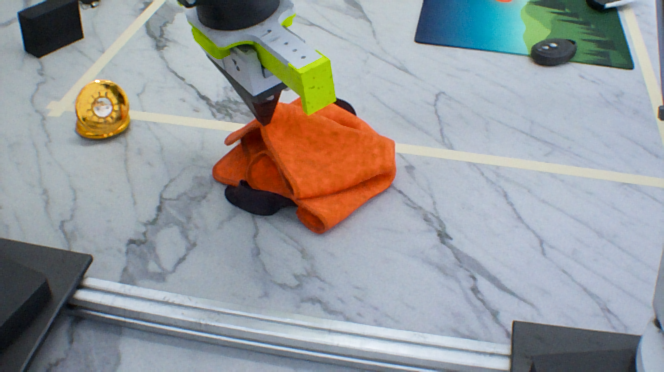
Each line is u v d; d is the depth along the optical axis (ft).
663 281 1.067
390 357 1.436
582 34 2.703
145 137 2.117
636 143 2.145
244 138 2.058
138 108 2.241
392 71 2.448
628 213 1.883
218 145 2.091
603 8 2.848
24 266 1.489
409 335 1.464
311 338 1.453
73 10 2.535
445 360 1.416
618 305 1.621
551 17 2.812
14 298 1.415
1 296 1.417
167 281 1.661
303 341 1.456
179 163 2.020
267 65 1.596
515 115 2.250
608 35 2.707
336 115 2.024
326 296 1.637
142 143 2.093
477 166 2.035
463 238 1.798
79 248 1.737
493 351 1.434
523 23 2.757
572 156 2.083
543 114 2.259
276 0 1.622
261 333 1.465
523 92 2.362
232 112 2.230
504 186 1.966
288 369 1.472
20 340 1.391
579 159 2.072
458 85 2.386
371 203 1.899
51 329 1.530
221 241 1.773
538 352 1.404
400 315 1.596
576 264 1.728
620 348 1.409
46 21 2.462
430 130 2.173
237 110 2.239
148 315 1.503
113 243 1.756
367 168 1.880
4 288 1.435
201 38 1.635
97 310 1.545
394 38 2.642
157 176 1.971
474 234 1.811
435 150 2.091
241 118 2.204
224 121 2.190
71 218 1.824
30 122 2.173
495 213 1.876
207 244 1.763
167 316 1.493
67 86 2.345
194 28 1.666
